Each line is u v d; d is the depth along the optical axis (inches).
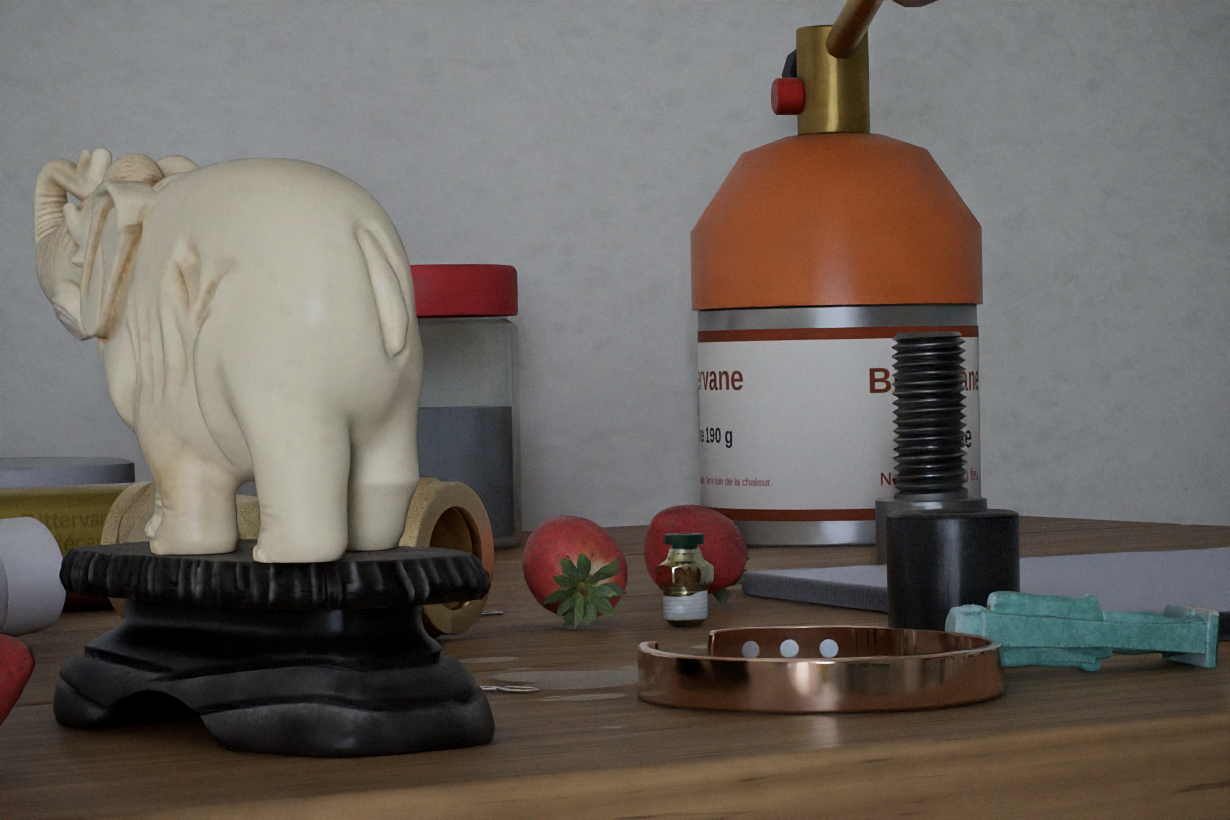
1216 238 51.79
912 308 40.40
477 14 45.06
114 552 21.33
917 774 19.97
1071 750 20.57
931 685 21.70
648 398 46.52
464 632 28.63
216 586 20.19
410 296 20.31
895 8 48.61
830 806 19.64
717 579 30.69
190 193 20.63
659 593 32.97
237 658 20.31
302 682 19.88
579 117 45.90
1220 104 51.80
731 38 47.16
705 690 21.85
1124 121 50.83
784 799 19.48
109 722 21.49
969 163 49.33
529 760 19.40
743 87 47.27
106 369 21.20
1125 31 50.82
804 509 40.33
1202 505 51.71
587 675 24.53
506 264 45.34
